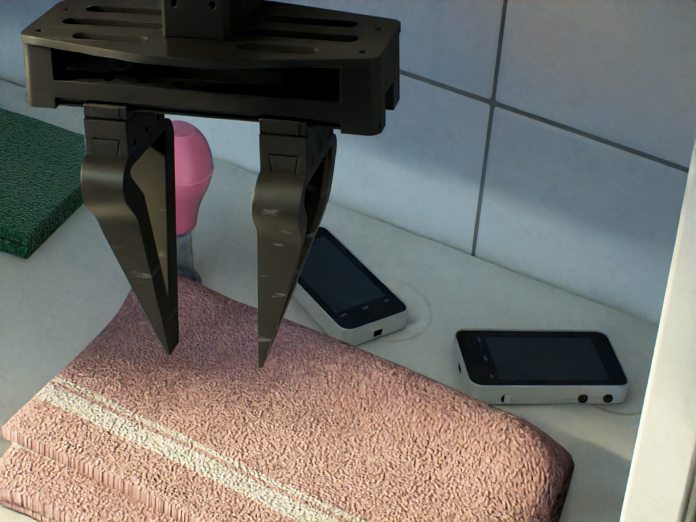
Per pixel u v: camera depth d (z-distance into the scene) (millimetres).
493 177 1008
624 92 941
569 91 959
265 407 813
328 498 754
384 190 1053
